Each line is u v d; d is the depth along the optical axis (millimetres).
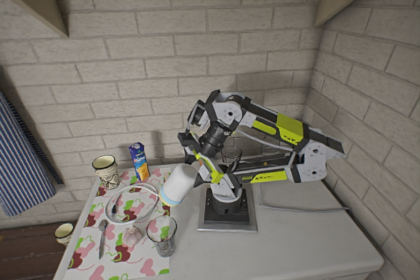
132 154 779
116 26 719
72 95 825
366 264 589
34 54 733
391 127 578
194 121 555
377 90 609
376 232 657
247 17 755
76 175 1035
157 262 599
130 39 746
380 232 643
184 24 742
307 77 910
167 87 856
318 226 682
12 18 672
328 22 780
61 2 666
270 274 569
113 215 720
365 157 672
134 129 939
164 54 787
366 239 643
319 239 646
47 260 1008
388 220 613
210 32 766
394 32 547
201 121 543
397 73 549
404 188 558
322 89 847
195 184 604
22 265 991
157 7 705
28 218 1150
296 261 594
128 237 621
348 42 697
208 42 784
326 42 800
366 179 676
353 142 715
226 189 649
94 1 675
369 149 654
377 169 633
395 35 545
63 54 745
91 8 684
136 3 692
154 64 801
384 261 638
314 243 636
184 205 762
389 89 574
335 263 588
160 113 914
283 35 804
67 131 904
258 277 564
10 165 794
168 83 847
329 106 816
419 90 502
